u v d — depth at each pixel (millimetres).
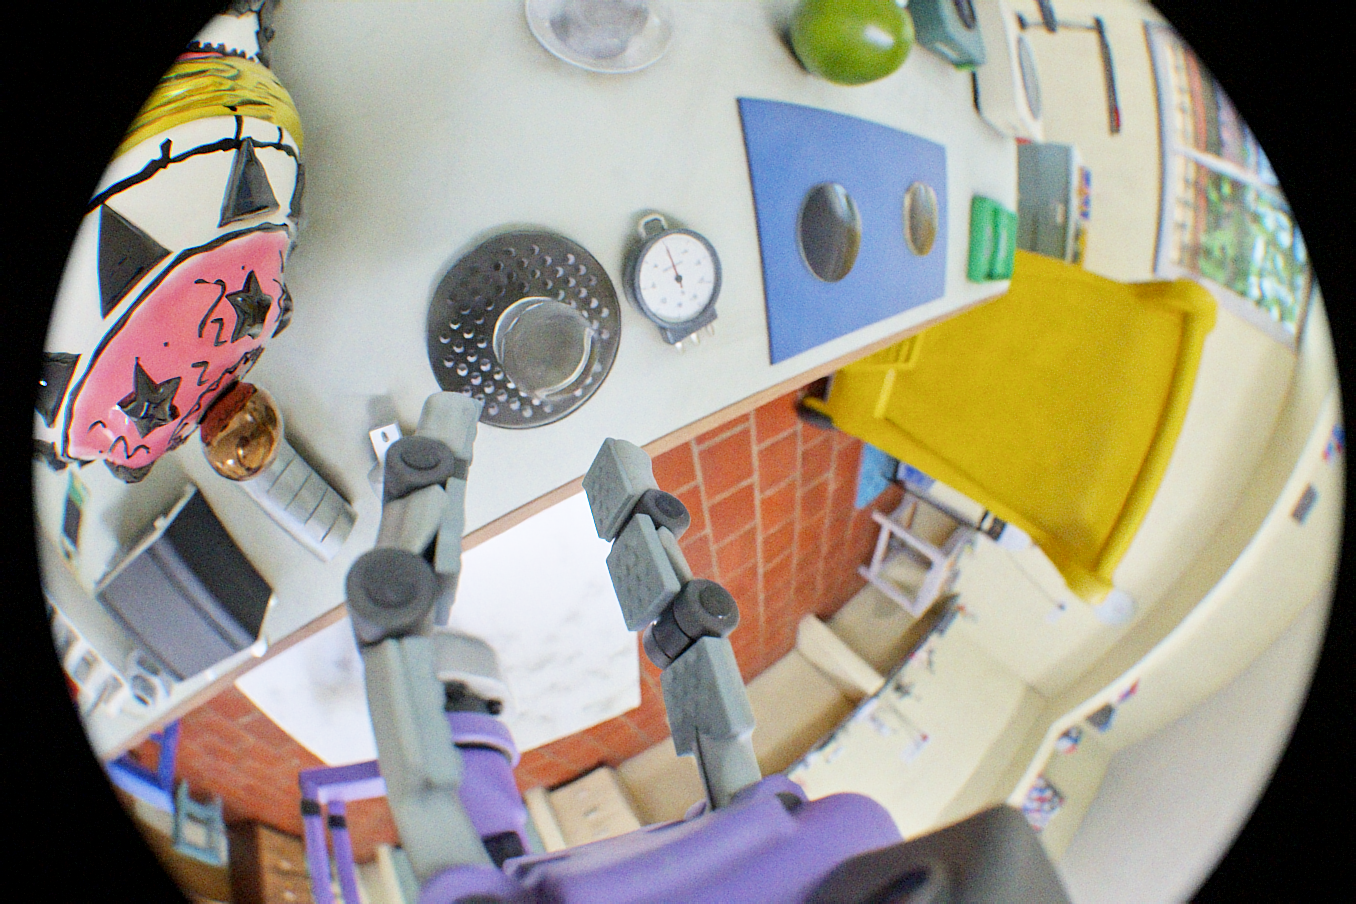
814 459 1779
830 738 2155
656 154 142
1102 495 608
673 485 1351
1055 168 694
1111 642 1362
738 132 154
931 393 1038
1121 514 510
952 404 982
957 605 2622
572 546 321
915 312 319
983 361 877
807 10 95
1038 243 939
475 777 200
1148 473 441
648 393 205
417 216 105
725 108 143
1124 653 1155
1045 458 749
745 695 57
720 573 1778
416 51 63
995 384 856
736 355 226
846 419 1309
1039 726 1722
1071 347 643
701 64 123
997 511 867
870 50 102
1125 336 502
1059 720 1476
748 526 1726
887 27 86
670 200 158
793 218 195
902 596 2618
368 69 56
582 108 114
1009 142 301
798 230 200
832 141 178
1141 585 1141
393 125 78
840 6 84
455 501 54
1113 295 504
